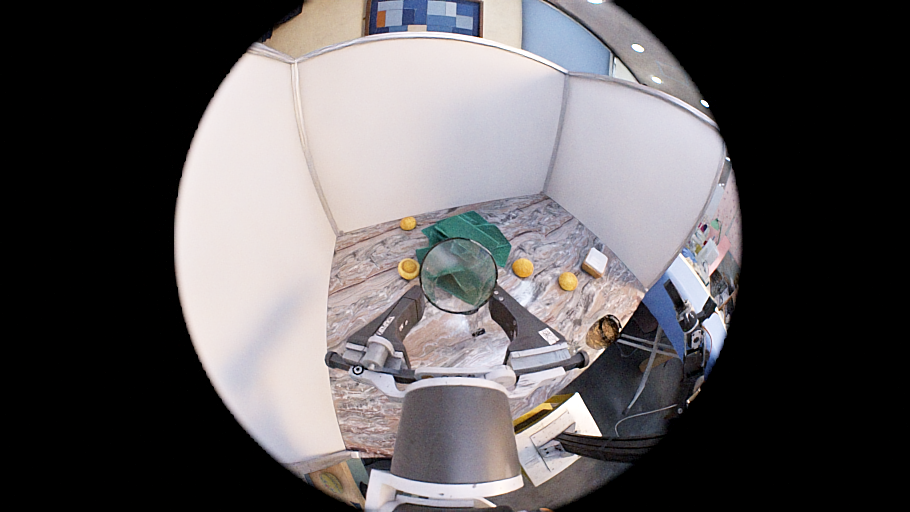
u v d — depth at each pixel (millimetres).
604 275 564
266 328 170
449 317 469
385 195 702
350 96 395
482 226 637
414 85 456
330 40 416
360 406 262
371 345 83
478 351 398
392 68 384
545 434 353
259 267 198
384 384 74
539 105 643
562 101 643
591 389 736
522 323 114
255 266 187
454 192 824
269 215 252
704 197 166
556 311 473
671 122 203
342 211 660
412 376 83
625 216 563
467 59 433
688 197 242
